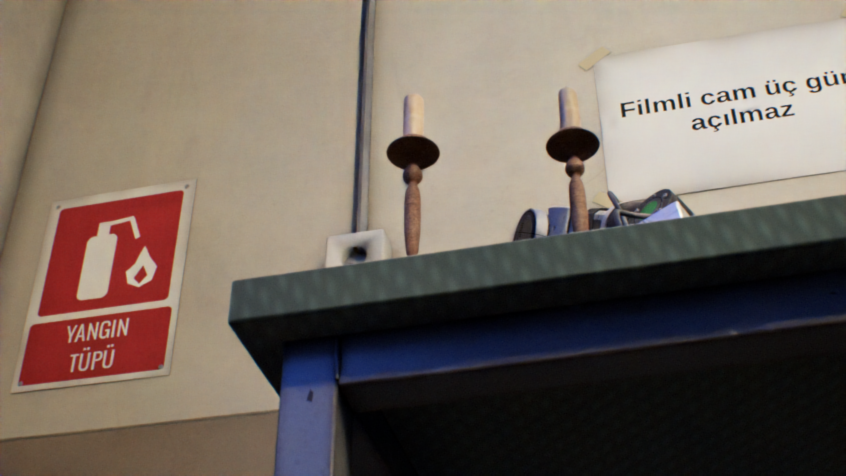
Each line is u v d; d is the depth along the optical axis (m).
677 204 1.017
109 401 1.691
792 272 0.772
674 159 1.703
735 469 1.000
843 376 0.879
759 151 1.677
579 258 0.783
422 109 0.964
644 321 0.779
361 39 2.000
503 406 0.911
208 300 1.755
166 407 1.662
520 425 0.935
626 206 1.215
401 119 1.873
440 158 1.809
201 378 1.677
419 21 1.993
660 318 0.777
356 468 0.905
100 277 1.827
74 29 2.200
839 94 1.702
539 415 0.922
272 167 1.878
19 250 1.904
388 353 0.811
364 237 1.695
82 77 2.114
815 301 0.758
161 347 1.722
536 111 1.818
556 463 0.988
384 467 0.903
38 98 2.102
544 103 1.824
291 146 1.895
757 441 0.960
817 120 1.684
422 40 1.965
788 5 1.826
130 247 1.848
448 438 0.952
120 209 1.900
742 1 1.852
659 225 0.783
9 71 2.014
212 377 1.674
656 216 1.024
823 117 1.685
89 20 2.205
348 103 1.920
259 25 2.081
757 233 0.762
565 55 1.872
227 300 1.746
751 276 0.775
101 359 1.735
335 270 0.823
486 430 0.942
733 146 1.692
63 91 2.105
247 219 1.828
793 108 1.706
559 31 1.905
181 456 1.610
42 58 2.135
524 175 1.753
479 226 1.718
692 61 1.801
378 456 0.889
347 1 2.064
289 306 0.815
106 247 1.860
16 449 1.679
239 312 0.822
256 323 0.819
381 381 0.801
